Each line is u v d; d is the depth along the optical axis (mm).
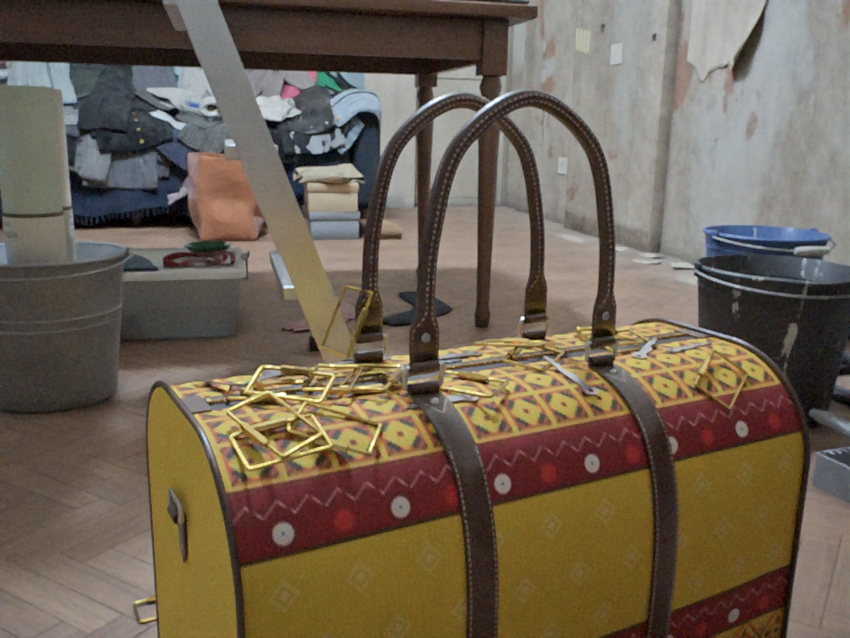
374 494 527
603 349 741
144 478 1140
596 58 3712
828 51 2376
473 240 3597
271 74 4294
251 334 1927
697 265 1395
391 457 545
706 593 682
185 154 3689
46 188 1325
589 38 3773
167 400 598
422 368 597
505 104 582
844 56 2316
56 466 1173
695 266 1404
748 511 688
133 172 3670
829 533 1020
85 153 3579
